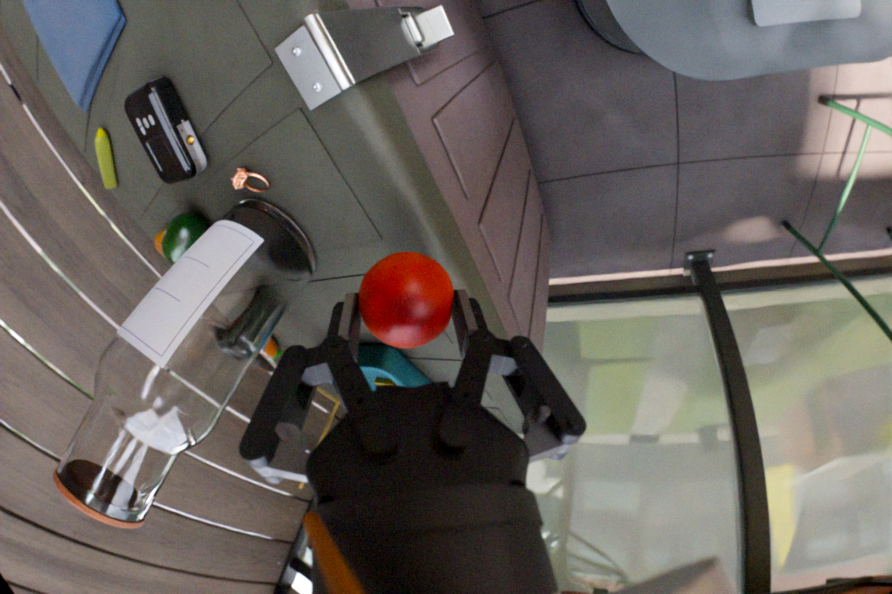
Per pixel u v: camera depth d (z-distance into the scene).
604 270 0.863
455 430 0.100
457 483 0.091
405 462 0.096
